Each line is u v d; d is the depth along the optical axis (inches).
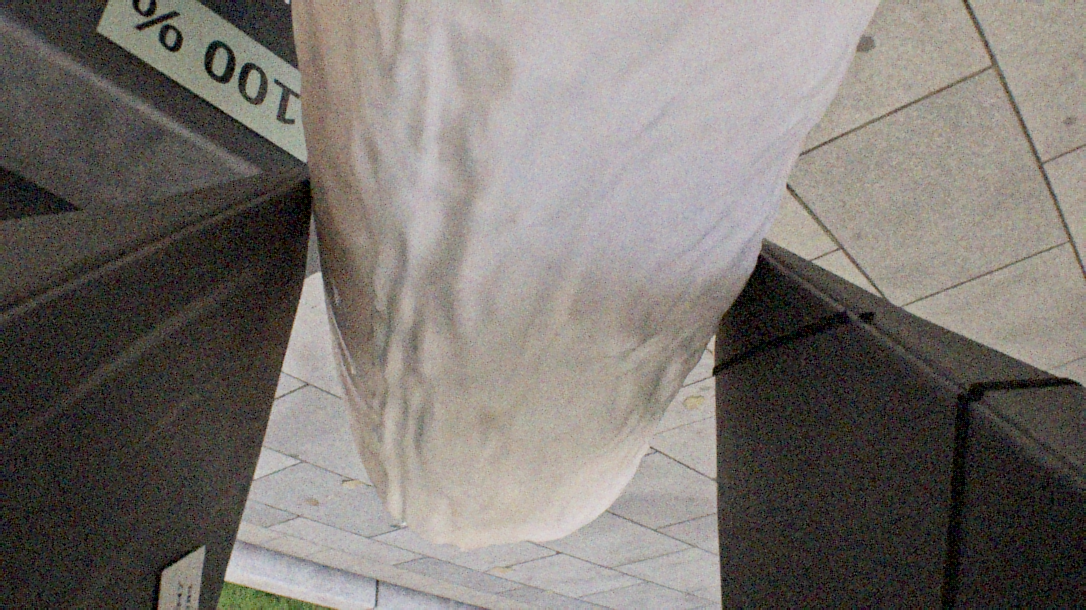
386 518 115.96
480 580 142.56
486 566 135.63
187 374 2.30
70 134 7.85
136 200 8.70
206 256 2.31
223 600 136.38
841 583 2.21
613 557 132.91
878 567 2.04
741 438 3.08
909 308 74.01
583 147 1.98
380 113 2.05
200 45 8.35
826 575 2.30
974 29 48.15
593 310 2.45
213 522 2.67
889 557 2.00
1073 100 52.73
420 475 3.41
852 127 55.30
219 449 2.65
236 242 2.54
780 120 2.00
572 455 3.30
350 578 137.43
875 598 2.03
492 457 3.23
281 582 127.20
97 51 7.35
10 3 6.75
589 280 2.37
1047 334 78.61
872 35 48.81
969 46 49.26
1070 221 63.73
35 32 6.90
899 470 2.02
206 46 8.41
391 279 2.56
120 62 7.52
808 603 2.38
